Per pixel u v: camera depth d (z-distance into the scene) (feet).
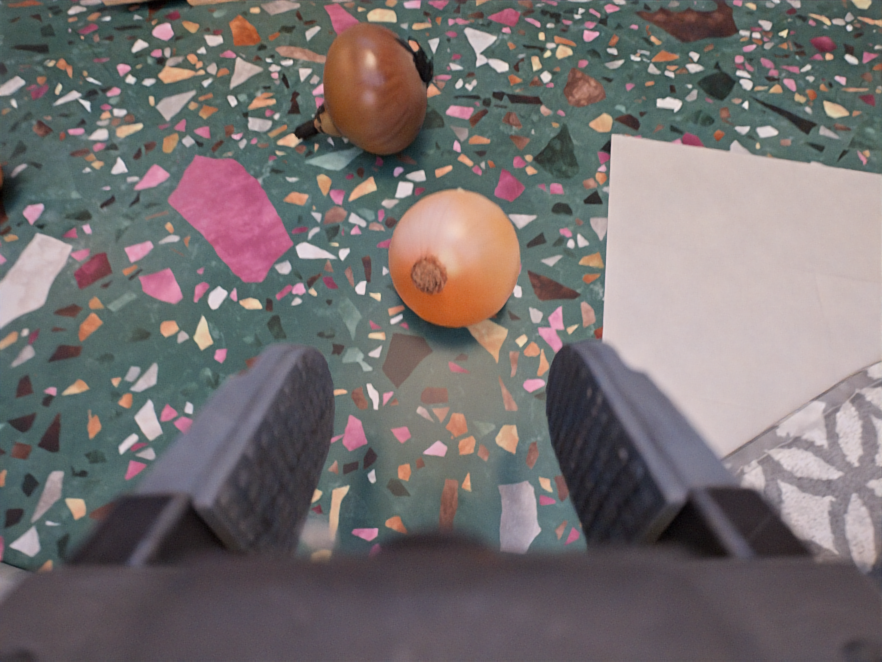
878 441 0.623
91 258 0.782
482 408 0.659
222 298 0.745
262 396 0.221
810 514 0.580
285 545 0.230
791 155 0.897
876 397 0.650
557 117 0.948
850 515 0.580
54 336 0.713
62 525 0.588
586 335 0.714
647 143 0.911
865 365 0.689
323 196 0.847
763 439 0.625
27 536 0.582
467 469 0.620
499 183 0.862
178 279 0.762
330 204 0.838
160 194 0.850
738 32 1.087
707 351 0.700
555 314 0.731
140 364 0.691
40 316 0.730
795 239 0.800
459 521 0.590
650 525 0.175
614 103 0.968
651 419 0.196
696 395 0.668
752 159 0.890
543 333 0.716
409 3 1.144
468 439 0.639
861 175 0.870
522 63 1.032
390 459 0.626
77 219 0.822
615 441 0.208
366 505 0.599
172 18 1.114
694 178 0.867
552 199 0.844
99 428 0.646
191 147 0.907
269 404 0.216
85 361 0.694
